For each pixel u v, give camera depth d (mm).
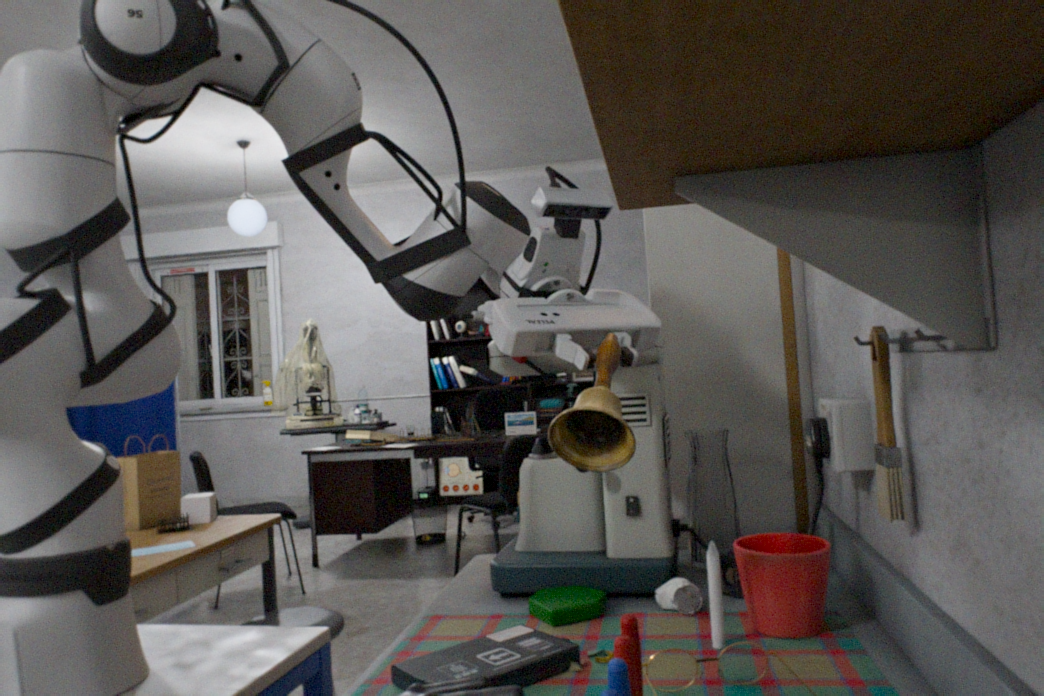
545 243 912
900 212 600
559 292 907
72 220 774
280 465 7809
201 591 2283
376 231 943
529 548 1162
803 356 1320
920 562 798
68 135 772
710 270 1348
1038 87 460
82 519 770
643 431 1092
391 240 7675
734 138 527
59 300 781
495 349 1128
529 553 1148
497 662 803
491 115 5840
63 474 761
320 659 916
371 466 5142
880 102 469
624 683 437
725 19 340
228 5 829
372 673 854
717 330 1344
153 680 803
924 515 775
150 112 855
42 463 752
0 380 722
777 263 1331
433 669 795
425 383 7586
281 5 3937
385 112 5627
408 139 6305
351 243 929
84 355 782
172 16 759
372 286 7696
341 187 912
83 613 763
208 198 7852
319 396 6790
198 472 4446
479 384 7466
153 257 8001
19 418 737
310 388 6539
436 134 6220
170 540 2381
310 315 7794
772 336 1329
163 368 861
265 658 847
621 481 1097
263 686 801
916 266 597
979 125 533
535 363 1112
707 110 464
